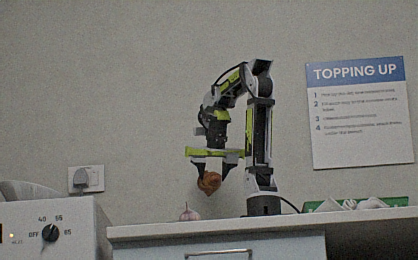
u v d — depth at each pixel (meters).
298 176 3.768
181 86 3.883
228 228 3.117
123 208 3.776
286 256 3.115
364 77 3.842
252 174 3.255
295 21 3.923
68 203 3.213
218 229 3.118
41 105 3.897
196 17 3.951
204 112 3.569
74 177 3.769
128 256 3.143
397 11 3.909
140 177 3.802
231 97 3.544
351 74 3.848
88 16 3.979
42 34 3.971
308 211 3.416
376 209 3.105
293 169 3.775
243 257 3.122
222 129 3.534
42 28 3.977
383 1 3.923
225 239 3.160
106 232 3.413
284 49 3.897
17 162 3.845
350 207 3.202
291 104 3.840
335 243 3.350
